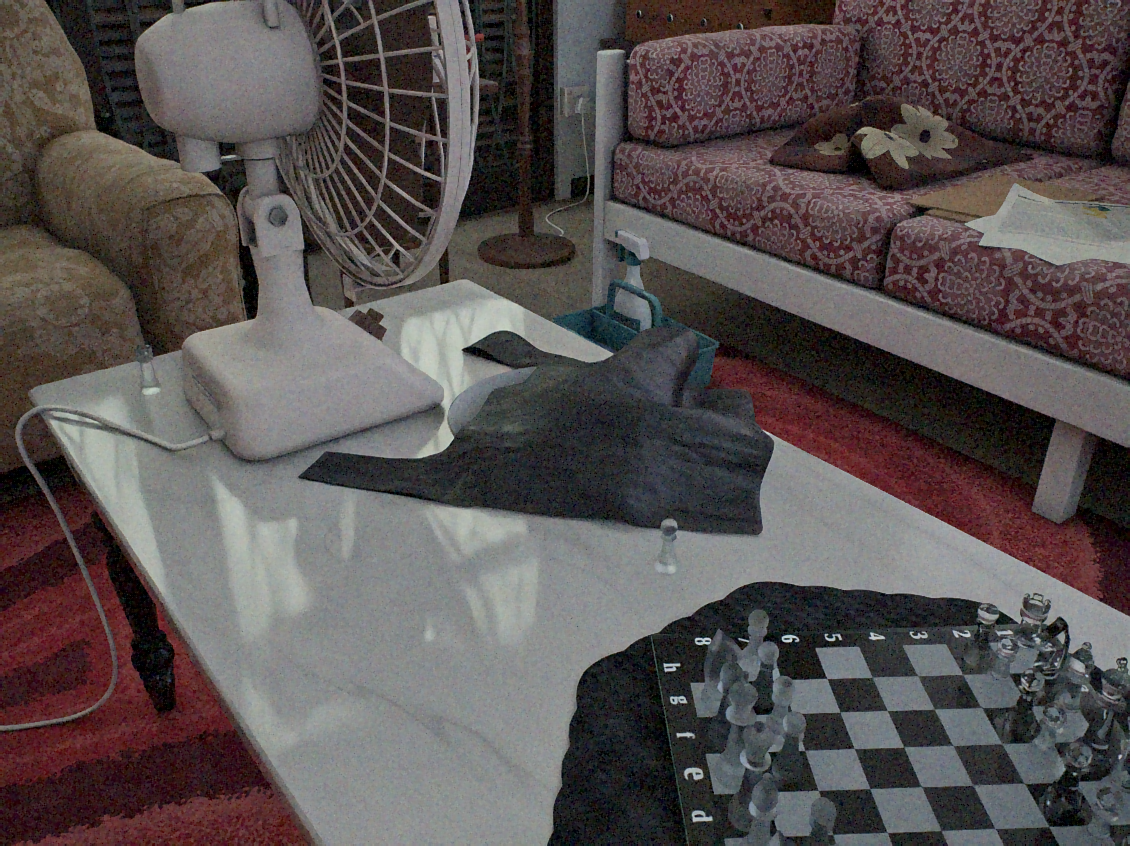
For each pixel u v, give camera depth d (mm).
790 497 859
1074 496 1601
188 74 784
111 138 1991
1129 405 1424
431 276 2661
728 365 2149
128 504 852
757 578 759
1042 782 571
